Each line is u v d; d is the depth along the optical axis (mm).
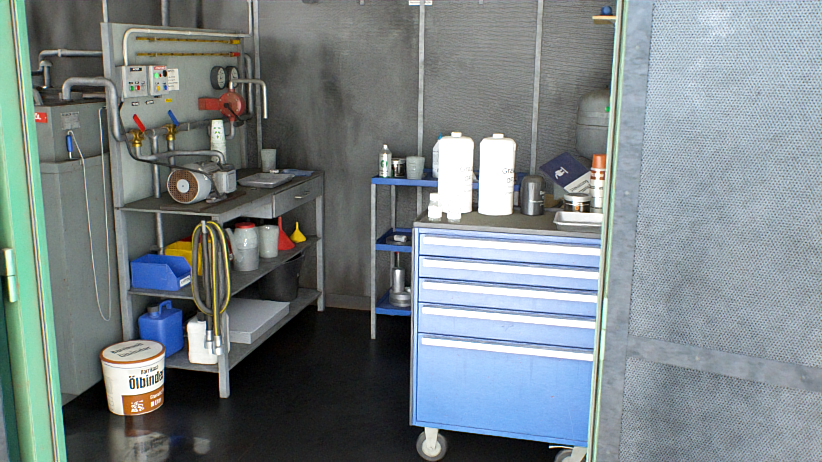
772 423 1298
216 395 3640
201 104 4201
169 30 3850
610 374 1416
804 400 1267
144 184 3759
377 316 4754
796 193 1216
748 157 1239
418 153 4575
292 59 4642
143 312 3888
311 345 4273
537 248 2712
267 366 3981
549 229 2786
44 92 4172
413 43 4450
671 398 1372
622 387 1410
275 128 4760
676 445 1384
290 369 3947
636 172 1326
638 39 1285
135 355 3431
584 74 4262
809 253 1223
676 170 1296
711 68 1241
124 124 3571
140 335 3713
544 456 3121
